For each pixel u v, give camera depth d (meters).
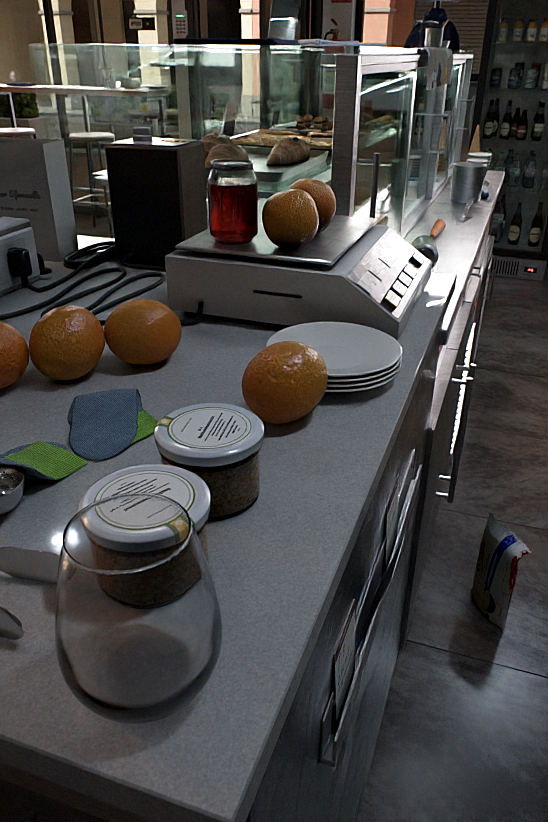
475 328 2.510
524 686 1.583
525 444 2.565
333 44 1.730
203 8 5.049
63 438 0.626
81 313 0.713
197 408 0.544
